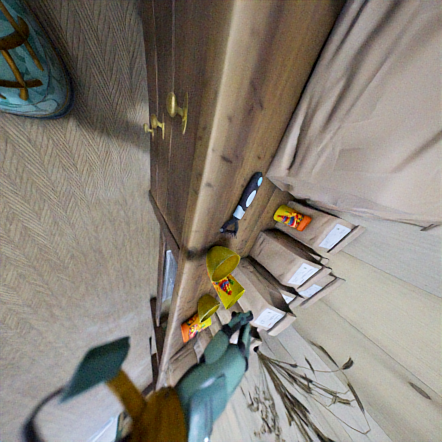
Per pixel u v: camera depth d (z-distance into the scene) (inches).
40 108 14.27
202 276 14.06
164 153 15.12
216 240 11.61
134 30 17.84
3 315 26.30
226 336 5.51
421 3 5.31
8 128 16.37
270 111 7.33
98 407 83.21
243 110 6.20
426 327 17.48
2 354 30.50
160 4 11.00
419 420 19.18
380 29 5.88
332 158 7.29
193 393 4.01
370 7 6.04
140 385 121.48
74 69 16.69
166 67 11.55
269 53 5.63
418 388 18.71
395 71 5.47
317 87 7.32
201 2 6.58
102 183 23.38
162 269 29.33
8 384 35.75
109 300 39.79
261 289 14.66
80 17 15.72
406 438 20.30
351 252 21.82
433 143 5.23
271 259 17.04
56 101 14.67
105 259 31.60
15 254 22.25
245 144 7.46
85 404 69.42
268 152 9.30
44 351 36.20
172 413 3.48
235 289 11.80
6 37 10.50
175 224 13.87
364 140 6.22
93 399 72.28
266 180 11.39
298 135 8.72
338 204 8.74
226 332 5.67
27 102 12.85
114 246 31.17
